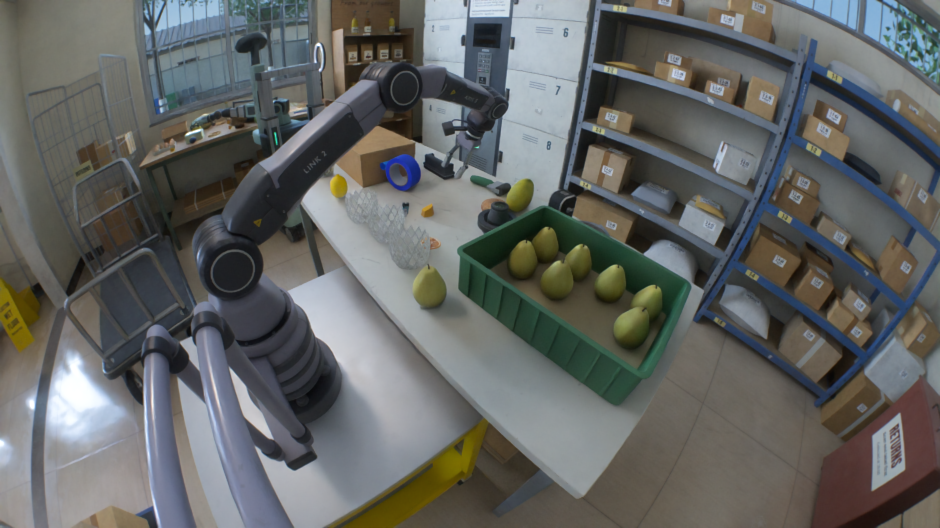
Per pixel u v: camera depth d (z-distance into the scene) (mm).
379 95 414
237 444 89
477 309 622
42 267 889
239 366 196
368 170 1010
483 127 677
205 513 638
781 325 1442
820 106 758
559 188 2193
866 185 634
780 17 862
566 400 463
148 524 404
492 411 446
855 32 492
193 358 546
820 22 665
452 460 863
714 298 1667
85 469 454
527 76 1976
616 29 1711
